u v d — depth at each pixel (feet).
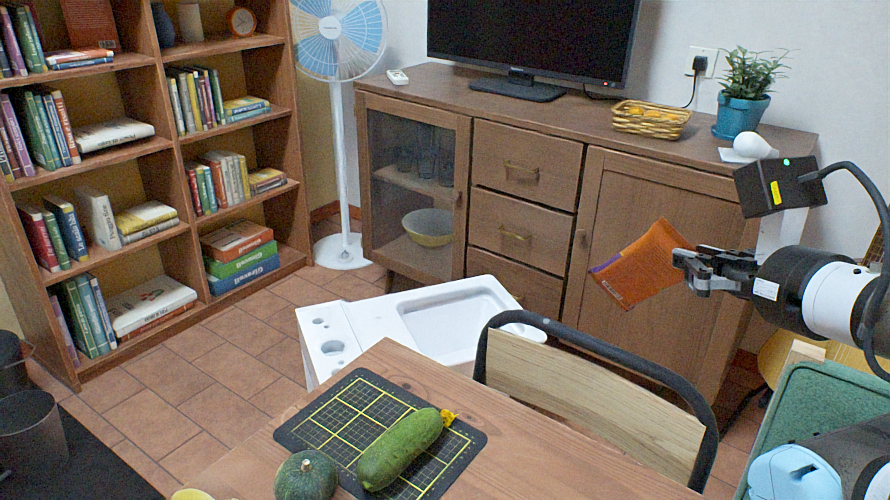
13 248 5.438
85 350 6.323
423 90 6.363
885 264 1.365
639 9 5.485
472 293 6.001
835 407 2.255
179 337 7.004
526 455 2.526
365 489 2.341
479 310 5.942
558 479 2.423
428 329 5.740
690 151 4.923
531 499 2.336
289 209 8.229
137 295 7.027
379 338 5.068
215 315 7.404
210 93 6.482
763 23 5.451
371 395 2.797
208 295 7.202
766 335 6.558
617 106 5.379
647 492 2.384
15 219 5.181
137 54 5.903
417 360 3.040
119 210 6.859
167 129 6.187
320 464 2.258
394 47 8.024
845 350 5.351
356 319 5.295
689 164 4.816
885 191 5.405
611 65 5.788
